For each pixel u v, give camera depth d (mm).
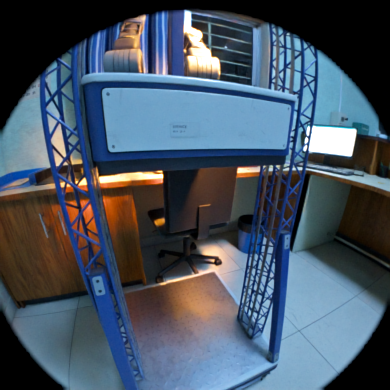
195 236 1142
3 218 798
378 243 1431
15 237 855
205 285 1052
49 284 1020
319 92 1770
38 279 983
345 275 1345
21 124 1053
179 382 595
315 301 1134
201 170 905
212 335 771
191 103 307
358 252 1610
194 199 966
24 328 892
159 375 616
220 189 1007
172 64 455
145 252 1674
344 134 1384
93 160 306
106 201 965
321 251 1670
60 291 1063
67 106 1131
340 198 1620
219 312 882
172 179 864
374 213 1444
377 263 1434
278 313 592
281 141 402
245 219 1732
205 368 642
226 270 1447
